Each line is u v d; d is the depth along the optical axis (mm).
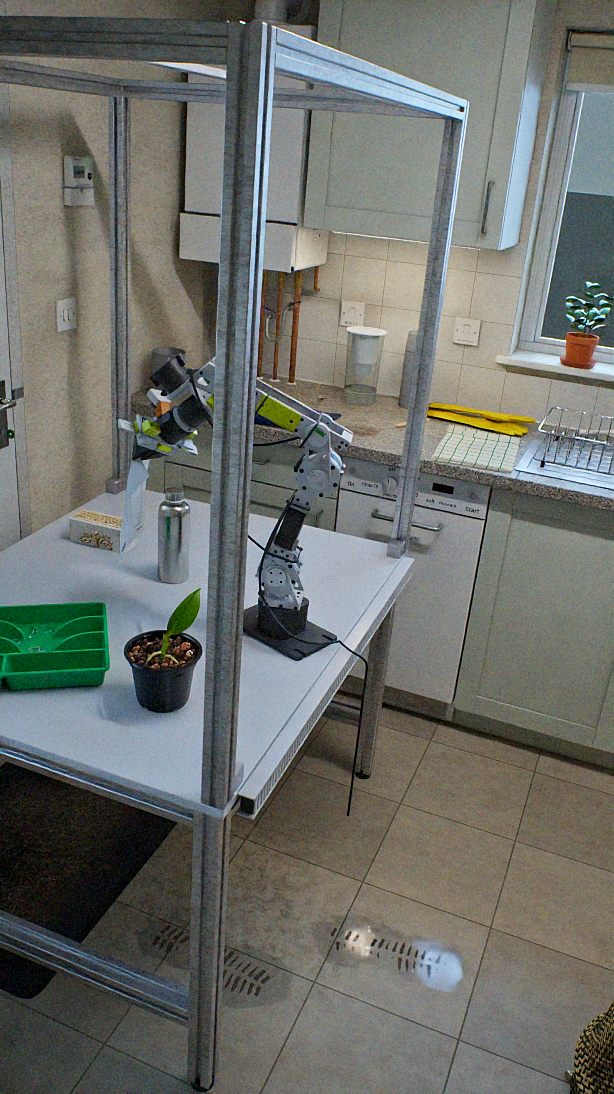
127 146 2153
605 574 2421
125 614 1877
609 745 2600
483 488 2454
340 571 2146
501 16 2235
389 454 2488
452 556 2572
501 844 2368
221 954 1549
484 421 2791
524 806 2516
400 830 2390
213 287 3172
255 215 992
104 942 1982
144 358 2866
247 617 1884
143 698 1560
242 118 956
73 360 2514
